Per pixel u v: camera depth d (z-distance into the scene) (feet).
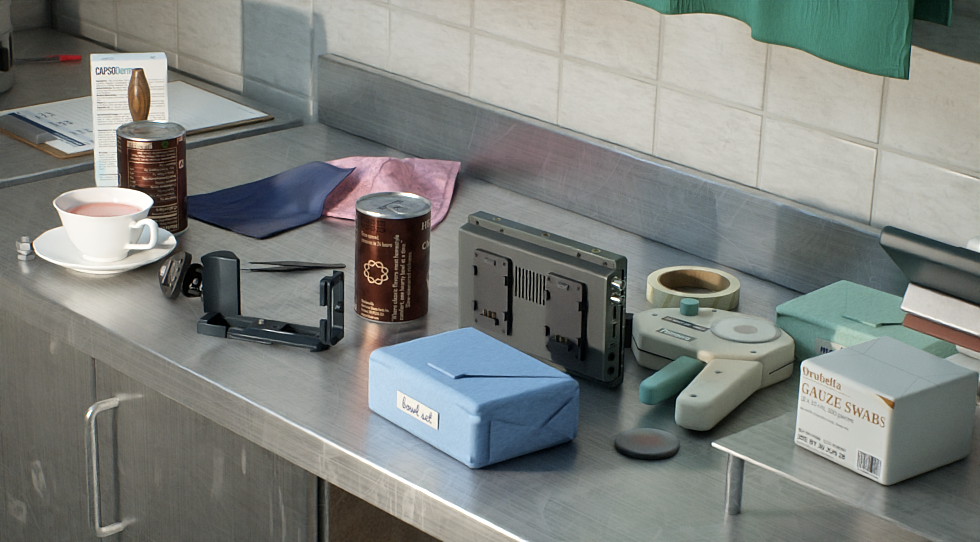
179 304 7.274
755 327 6.901
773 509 5.959
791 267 7.565
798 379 6.833
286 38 9.501
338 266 7.656
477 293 6.911
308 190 8.267
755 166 7.677
